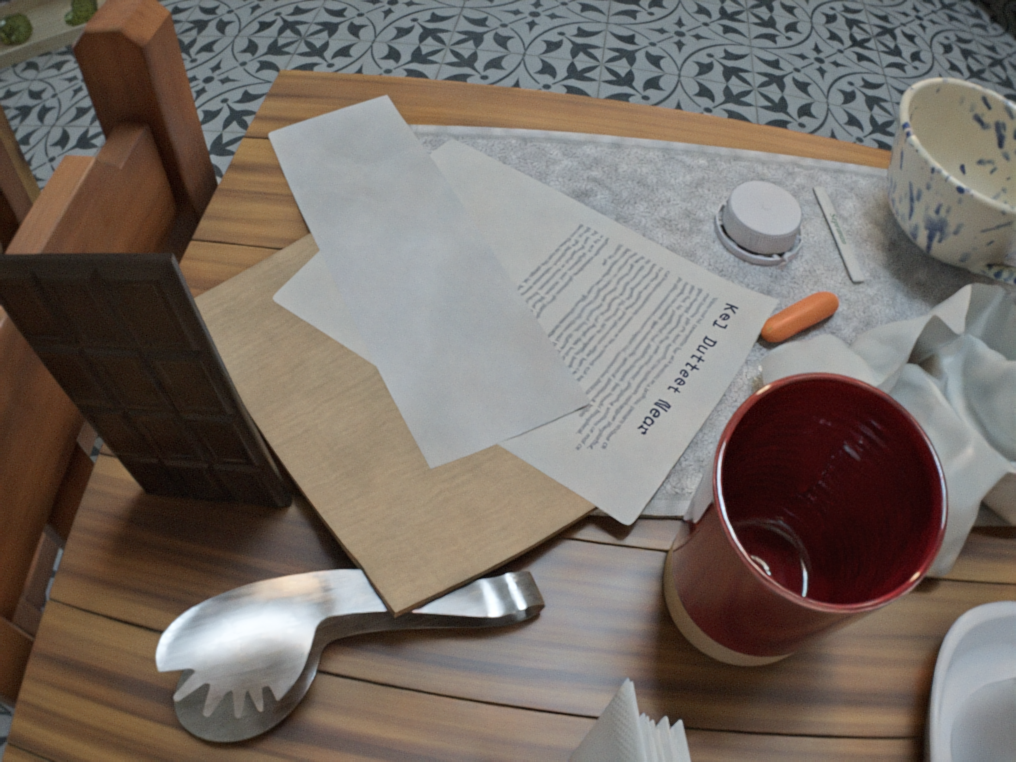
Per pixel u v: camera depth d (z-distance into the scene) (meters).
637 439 0.387
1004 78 1.852
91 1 1.829
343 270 0.437
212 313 0.426
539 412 0.393
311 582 0.322
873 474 0.303
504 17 1.847
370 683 0.334
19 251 0.339
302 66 1.742
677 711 0.329
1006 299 0.397
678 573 0.321
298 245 0.449
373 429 0.384
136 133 0.412
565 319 0.423
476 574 0.337
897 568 0.274
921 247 0.444
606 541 0.370
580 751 0.276
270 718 0.315
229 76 1.728
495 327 0.418
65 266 0.229
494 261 0.439
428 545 0.342
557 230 0.458
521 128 0.510
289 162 0.491
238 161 0.493
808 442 0.316
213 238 0.459
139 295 0.237
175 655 0.290
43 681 0.322
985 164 0.461
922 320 0.359
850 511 0.324
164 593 0.349
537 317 0.423
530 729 0.324
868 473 0.305
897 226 0.472
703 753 0.318
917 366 0.379
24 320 0.251
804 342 0.381
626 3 1.897
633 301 0.434
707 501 0.269
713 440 0.393
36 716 0.313
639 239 0.457
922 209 0.421
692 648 0.343
